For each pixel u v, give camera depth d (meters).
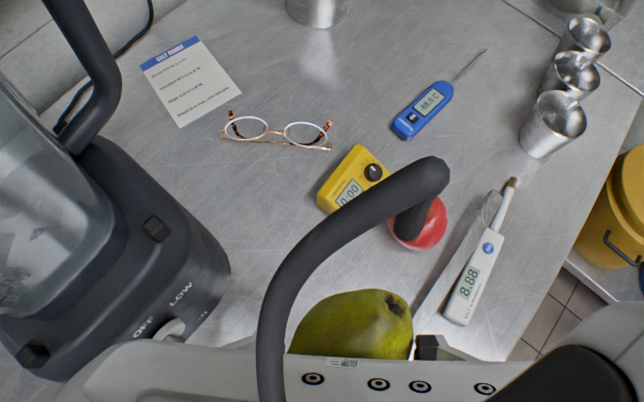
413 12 0.654
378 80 0.593
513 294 0.480
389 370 0.153
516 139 0.567
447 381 0.145
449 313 0.452
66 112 0.543
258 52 0.604
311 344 0.191
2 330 0.278
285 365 0.154
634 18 0.697
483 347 0.454
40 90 0.545
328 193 0.473
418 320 0.446
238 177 0.523
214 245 0.414
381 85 0.590
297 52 0.607
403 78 0.597
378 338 0.187
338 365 0.155
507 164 0.550
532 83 0.610
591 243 1.168
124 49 0.592
